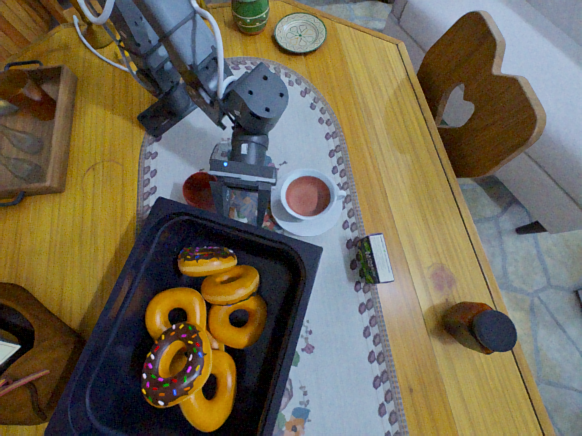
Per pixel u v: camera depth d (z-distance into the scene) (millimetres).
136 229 513
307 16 652
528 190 1094
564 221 1034
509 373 438
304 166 548
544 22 1056
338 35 651
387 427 417
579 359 1116
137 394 393
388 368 441
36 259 500
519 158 1056
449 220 514
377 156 555
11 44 1410
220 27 662
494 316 379
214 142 567
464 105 1142
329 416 422
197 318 392
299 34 646
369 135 570
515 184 1131
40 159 551
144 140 571
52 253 503
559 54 986
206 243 501
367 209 522
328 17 669
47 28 1668
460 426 418
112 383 365
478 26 481
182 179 543
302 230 494
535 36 1011
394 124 577
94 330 321
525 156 1032
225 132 573
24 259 500
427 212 519
